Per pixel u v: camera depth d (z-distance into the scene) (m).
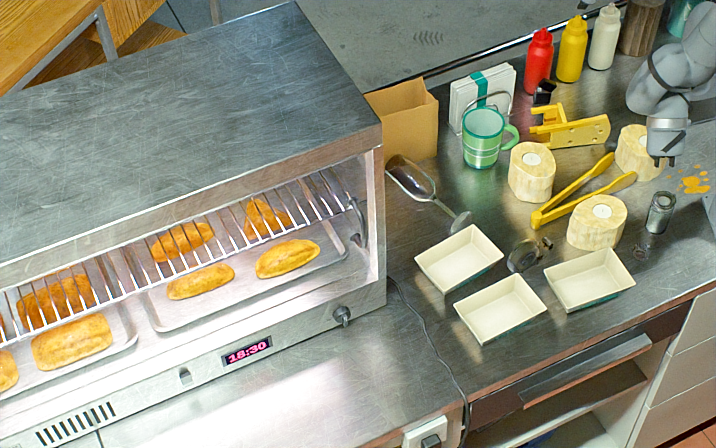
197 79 1.565
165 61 1.593
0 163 1.463
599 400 2.236
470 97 2.121
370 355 1.841
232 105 1.526
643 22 2.245
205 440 1.742
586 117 2.210
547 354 1.832
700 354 2.209
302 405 1.780
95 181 1.436
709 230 2.002
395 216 2.047
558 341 1.848
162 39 3.090
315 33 1.626
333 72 1.566
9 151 1.478
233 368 1.808
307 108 1.517
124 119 1.514
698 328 2.081
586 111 2.222
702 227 2.007
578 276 1.939
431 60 3.693
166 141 1.482
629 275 1.890
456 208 2.056
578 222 1.928
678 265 1.949
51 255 1.375
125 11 2.554
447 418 1.868
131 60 1.597
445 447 2.029
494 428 2.200
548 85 2.194
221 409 1.779
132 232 1.417
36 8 2.402
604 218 1.930
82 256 1.405
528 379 1.858
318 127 1.491
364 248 1.678
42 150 1.477
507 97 2.181
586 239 1.953
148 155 1.465
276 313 1.775
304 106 1.520
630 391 2.376
